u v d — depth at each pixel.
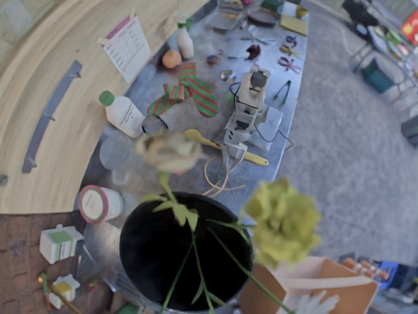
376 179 1.470
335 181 1.464
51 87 0.229
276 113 0.597
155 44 0.520
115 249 0.790
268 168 0.572
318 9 2.187
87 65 0.302
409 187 1.444
